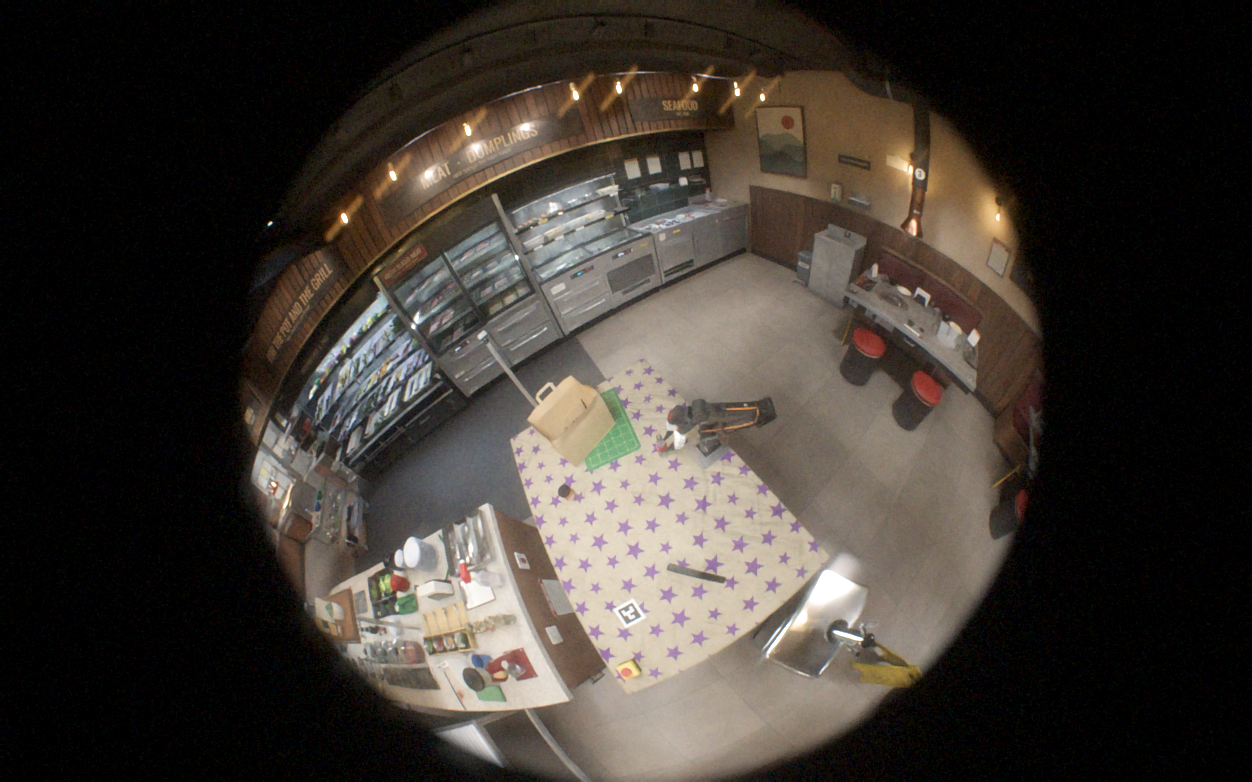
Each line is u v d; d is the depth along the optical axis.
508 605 0.741
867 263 2.219
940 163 0.635
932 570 0.735
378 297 2.046
